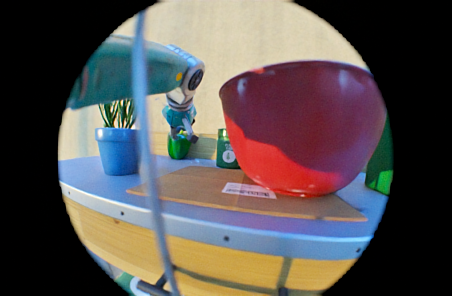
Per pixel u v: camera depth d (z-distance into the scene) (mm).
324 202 182
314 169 157
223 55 526
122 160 258
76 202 181
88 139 716
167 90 203
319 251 116
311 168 157
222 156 397
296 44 468
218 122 554
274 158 171
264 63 499
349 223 136
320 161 150
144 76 59
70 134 757
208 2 513
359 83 114
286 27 467
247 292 144
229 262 144
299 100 134
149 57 135
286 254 123
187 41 549
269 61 494
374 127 133
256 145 180
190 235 141
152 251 165
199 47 541
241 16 495
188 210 156
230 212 158
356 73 112
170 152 493
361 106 121
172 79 196
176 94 272
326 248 115
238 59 516
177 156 497
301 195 199
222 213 155
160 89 187
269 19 476
